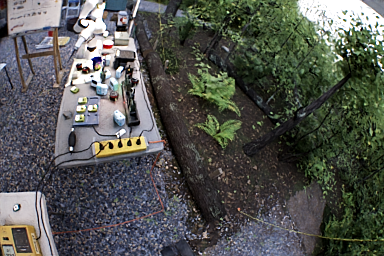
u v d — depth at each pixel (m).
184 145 1.613
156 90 2.061
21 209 0.216
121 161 1.398
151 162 1.577
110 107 0.924
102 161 0.697
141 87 1.199
